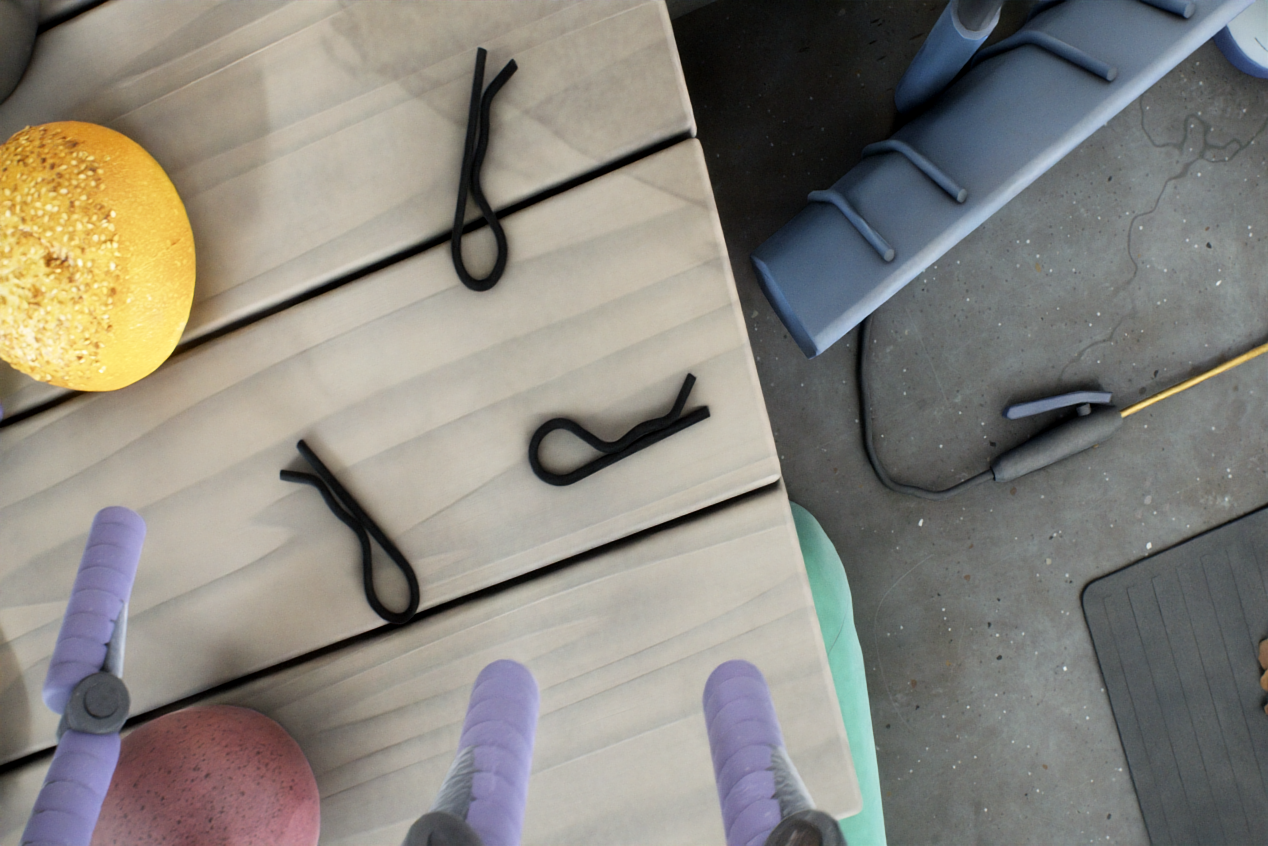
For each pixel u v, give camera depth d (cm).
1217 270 103.0
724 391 29.3
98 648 23.1
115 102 30.3
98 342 28.2
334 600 31.3
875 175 81.6
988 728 110.7
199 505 31.5
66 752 21.6
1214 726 107.6
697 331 29.2
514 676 17.3
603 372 29.7
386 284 30.1
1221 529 105.2
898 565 109.7
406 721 31.5
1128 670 107.8
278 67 29.7
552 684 30.9
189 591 31.8
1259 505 105.1
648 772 30.9
